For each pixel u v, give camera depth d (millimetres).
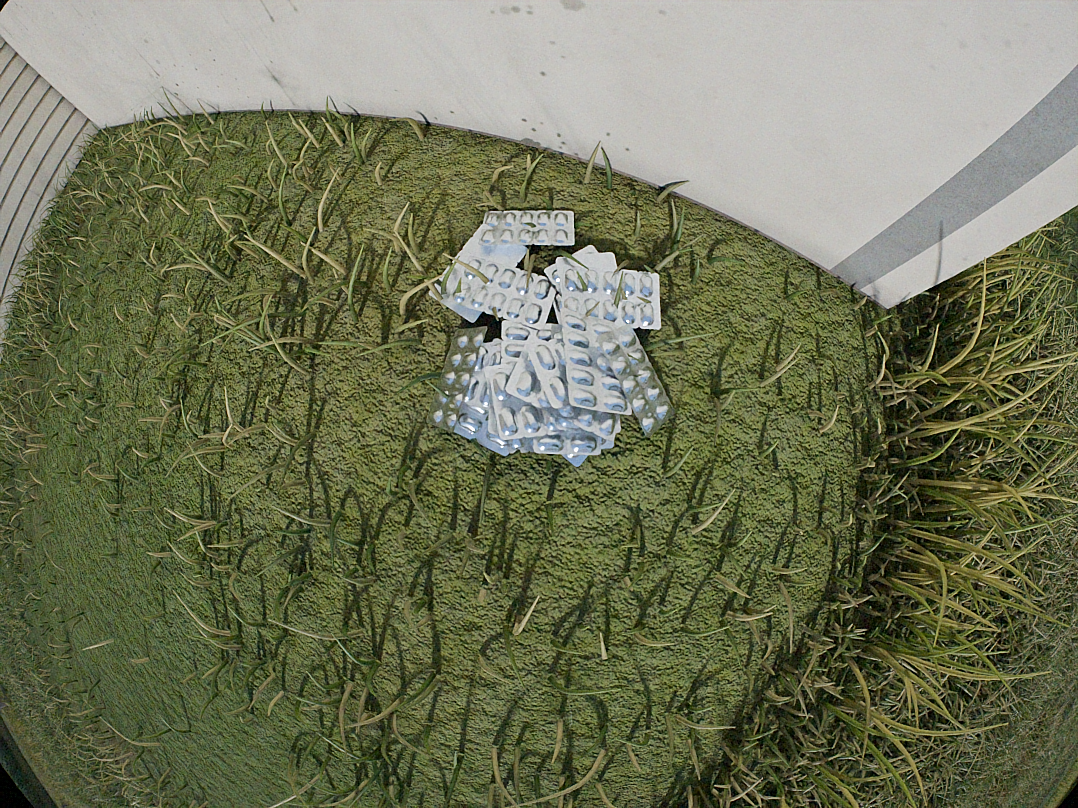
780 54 203
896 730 277
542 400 332
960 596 316
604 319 399
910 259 314
